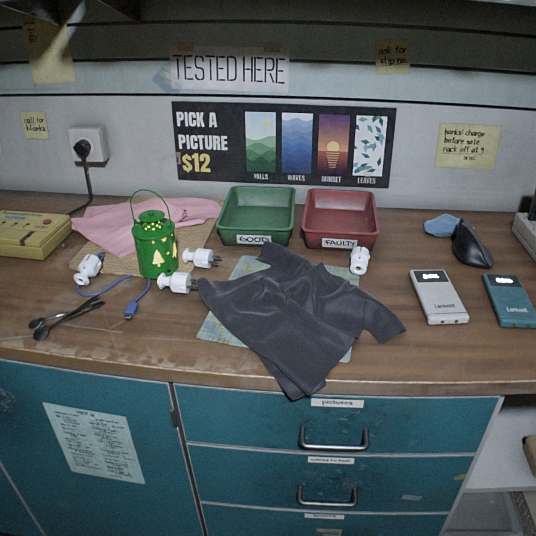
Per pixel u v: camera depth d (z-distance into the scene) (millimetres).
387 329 645
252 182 1045
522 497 917
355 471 650
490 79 913
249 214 1000
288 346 600
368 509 701
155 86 959
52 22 877
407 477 654
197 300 711
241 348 612
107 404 616
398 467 642
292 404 586
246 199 1040
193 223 936
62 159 1051
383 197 1046
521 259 841
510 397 926
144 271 753
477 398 568
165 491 712
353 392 568
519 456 783
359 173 1021
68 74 955
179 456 659
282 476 666
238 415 603
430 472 646
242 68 934
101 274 766
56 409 633
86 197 1069
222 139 1005
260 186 1051
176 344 613
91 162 1050
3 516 824
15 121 1015
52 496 761
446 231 917
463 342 626
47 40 925
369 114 963
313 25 891
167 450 655
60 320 632
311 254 855
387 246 888
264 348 590
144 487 712
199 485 694
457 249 848
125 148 1030
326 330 627
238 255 845
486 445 812
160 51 927
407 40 891
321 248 868
